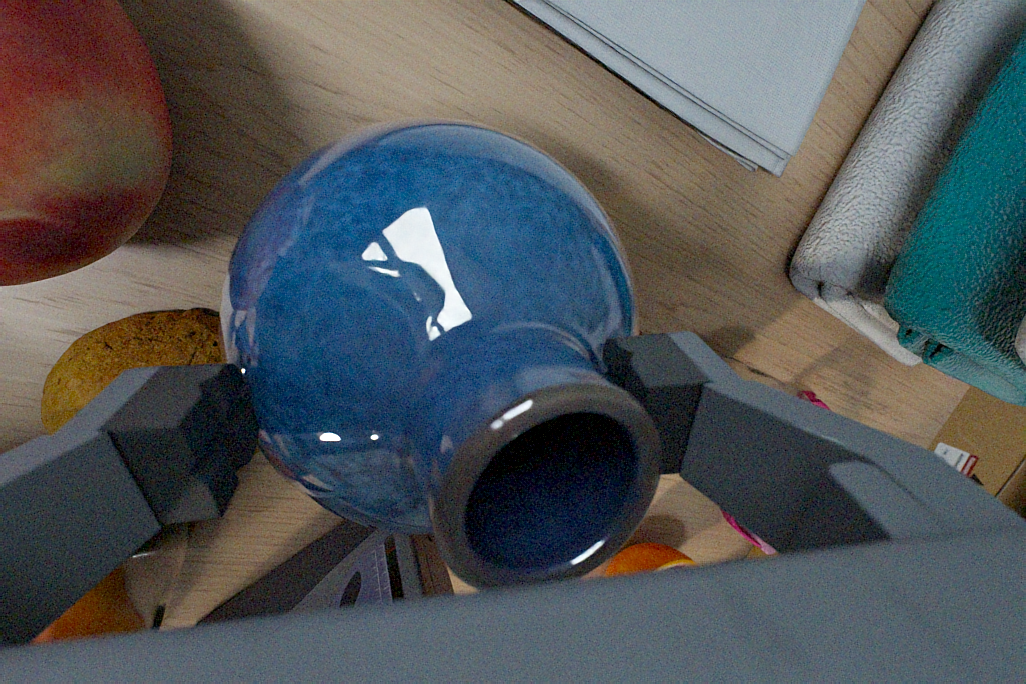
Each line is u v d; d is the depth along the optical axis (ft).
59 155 0.289
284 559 0.712
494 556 0.192
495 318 0.219
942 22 0.726
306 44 0.497
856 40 0.751
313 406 0.230
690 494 1.022
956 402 1.316
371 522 0.282
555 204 0.255
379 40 0.519
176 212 0.508
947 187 0.648
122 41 0.327
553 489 0.238
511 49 0.571
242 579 0.699
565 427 0.255
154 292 0.528
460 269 0.223
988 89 0.639
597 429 0.224
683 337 0.241
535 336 0.211
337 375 0.223
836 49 0.674
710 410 0.204
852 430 0.170
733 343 0.900
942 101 0.718
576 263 0.252
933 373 1.213
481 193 0.236
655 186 0.713
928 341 0.787
